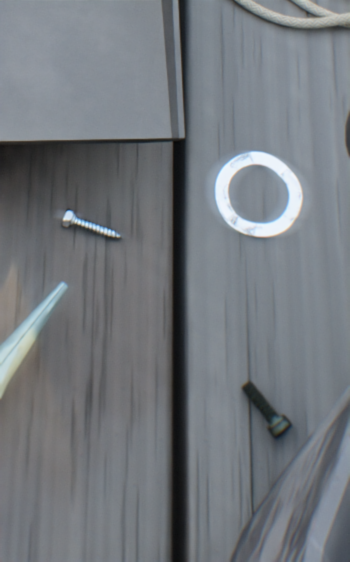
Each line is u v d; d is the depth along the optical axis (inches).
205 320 19.75
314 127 21.51
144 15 20.08
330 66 22.10
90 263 20.05
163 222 20.48
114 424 18.89
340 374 19.51
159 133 18.87
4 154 20.83
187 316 19.83
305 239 20.53
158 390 19.18
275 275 20.19
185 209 20.76
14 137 18.67
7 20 20.01
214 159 21.08
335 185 21.02
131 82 19.43
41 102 19.09
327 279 20.23
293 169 21.10
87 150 20.98
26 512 18.20
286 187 20.94
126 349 19.44
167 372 19.33
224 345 19.59
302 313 19.93
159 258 20.18
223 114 21.49
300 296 20.06
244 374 19.40
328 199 20.89
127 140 18.78
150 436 18.84
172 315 21.74
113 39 19.92
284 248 20.42
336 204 20.86
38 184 20.63
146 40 19.80
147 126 18.92
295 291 20.09
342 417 9.48
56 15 20.14
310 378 19.44
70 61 19.60
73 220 20.14
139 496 18.42
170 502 18.47
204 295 19.95
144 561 18.00
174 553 19.59
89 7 20.28
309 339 19.74
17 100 19.08
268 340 19.68
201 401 19.15
